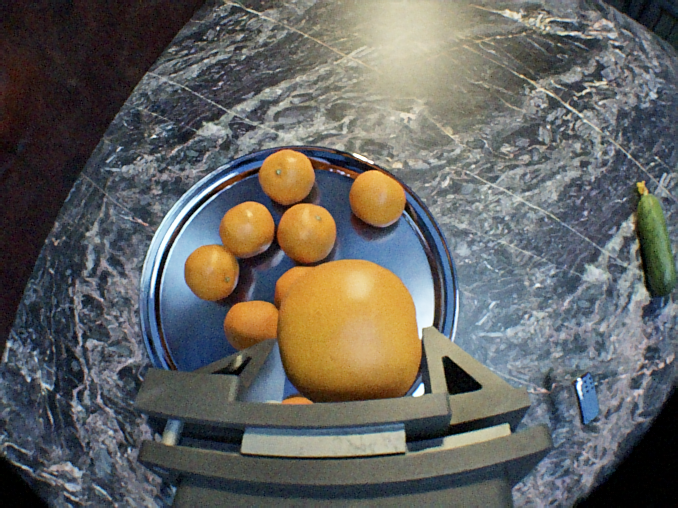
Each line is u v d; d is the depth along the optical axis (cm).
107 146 50.5
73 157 47.1
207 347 37.5
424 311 36.6
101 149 50.5
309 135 46.7
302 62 51.8
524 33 50.4
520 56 48.5
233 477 6.5
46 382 36.6
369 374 10.4
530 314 34.5
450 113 45.7
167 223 42.9
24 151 37.9
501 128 44.0
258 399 10.5
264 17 57.0
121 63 49.6
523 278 36.3
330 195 43.1
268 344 13.4
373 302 11.3
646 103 42.7
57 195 46.0
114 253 43.4
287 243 36.4
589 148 41.2
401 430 7.4
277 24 55.8
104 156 49.9
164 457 7.0
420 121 45.7
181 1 55.6
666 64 45.4
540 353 32.5
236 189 44.8
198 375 9.6
